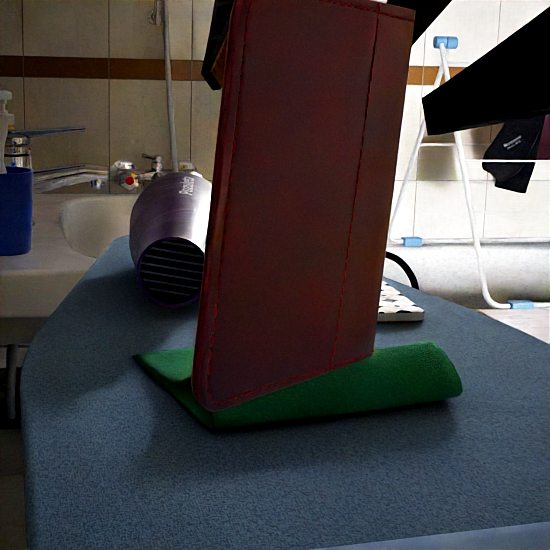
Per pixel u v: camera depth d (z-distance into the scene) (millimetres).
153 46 2639
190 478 508
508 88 242
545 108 230
